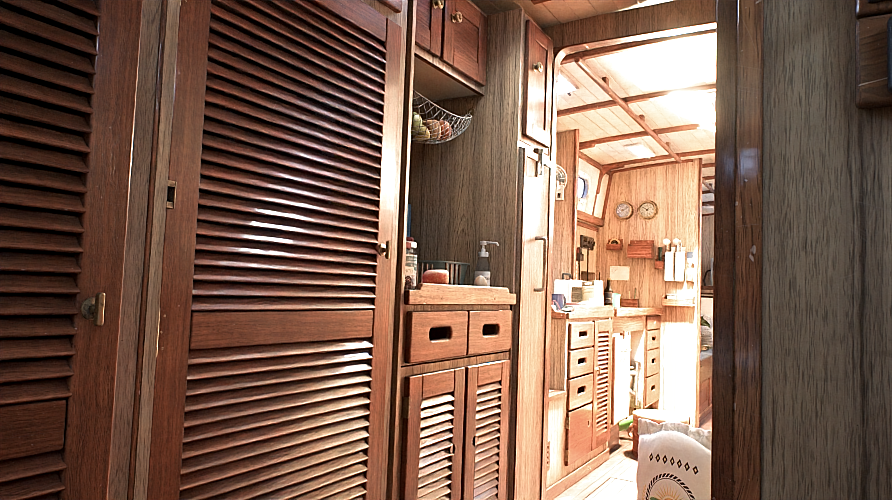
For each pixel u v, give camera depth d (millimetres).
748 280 516
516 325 2154
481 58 2201
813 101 510
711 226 7480
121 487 872
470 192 2258
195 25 1047
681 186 4765
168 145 931
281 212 1217
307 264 1284
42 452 770
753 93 525
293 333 1240
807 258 503
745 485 506
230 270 1121
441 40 1992
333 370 1346
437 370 1744
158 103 917
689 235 4711
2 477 732
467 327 1865
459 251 2262
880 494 469
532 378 2258
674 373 4690
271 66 1190
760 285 512
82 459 810
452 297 1774
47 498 782
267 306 1184
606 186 5028
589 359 3305
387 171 1506
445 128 2076
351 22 1396
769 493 504
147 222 904
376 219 1470
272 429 1201
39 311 765
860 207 489
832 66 505
